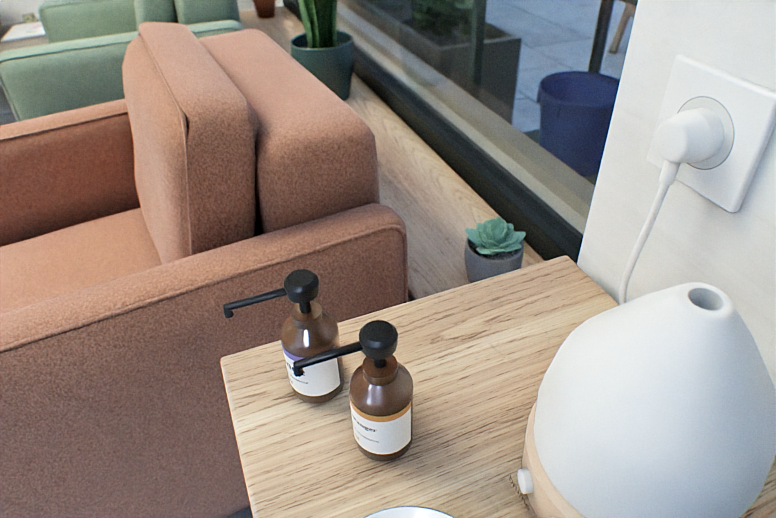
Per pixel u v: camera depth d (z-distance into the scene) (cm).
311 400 40.7
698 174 37.6
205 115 57.2
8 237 96.5
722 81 33.9
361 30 188.2
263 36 90.7
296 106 66.6
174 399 63.7
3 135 88.5
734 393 24.0
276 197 62.6
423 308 48.9
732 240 37.3
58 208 97.5
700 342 24.0
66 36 169.8
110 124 94.3
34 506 62.2
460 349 45.0
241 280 59.3
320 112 65.0
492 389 41.7
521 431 38.7
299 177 61.7
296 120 63.4
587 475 27.3
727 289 38.7
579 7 362.9
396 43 176.9
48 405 55.5
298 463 37.3
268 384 42.7
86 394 56.9
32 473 59.5
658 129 36.1
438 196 97.6
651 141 40.9
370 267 66.2
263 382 42.9
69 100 132.3
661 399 24.6
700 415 24.1
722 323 23.9
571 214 101.1
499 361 43.9
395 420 34.2
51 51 125.6
